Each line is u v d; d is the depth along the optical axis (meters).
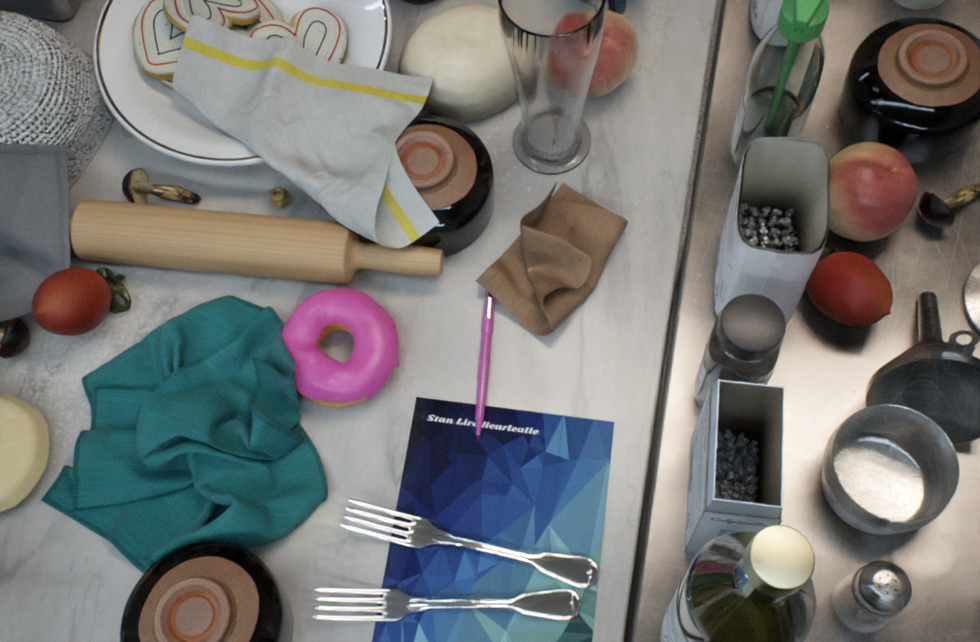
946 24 1.027
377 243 1.007
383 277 1.032
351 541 0.938
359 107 1.045
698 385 0.936
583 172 1.062
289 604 0.908
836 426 0.951
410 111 1.035
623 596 0.907
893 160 0.968
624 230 1.035
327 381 0.953
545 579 0.915
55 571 0.945
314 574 0.929
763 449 0.897
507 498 0.943
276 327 1.010
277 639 0.863
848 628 0.888
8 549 0.955
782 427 0.800
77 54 1.083
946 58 0.999
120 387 0.997
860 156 0.969
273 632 0.860
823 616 0.892
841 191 0.962
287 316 1.022
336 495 0.954
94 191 1.087
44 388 1.010
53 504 0.965
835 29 1.106
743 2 1.125
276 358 0.977
